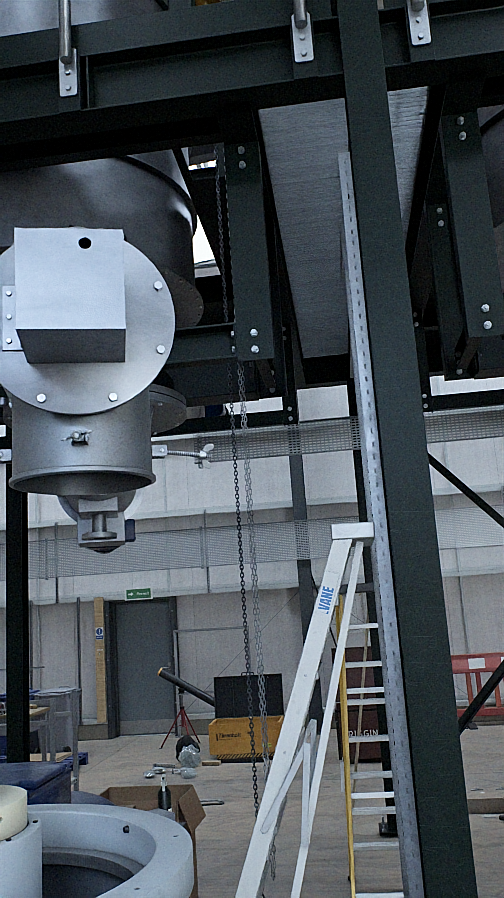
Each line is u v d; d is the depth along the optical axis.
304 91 3.018
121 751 10.898
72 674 12.502
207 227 4.561
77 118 3.091
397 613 2.673
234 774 8.894
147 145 3.474
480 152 3.178
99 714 12.111
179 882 1.546
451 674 2.476
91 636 12.578
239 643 12.254
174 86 3.094
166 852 1.666
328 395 12.824
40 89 3.172
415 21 2.912
